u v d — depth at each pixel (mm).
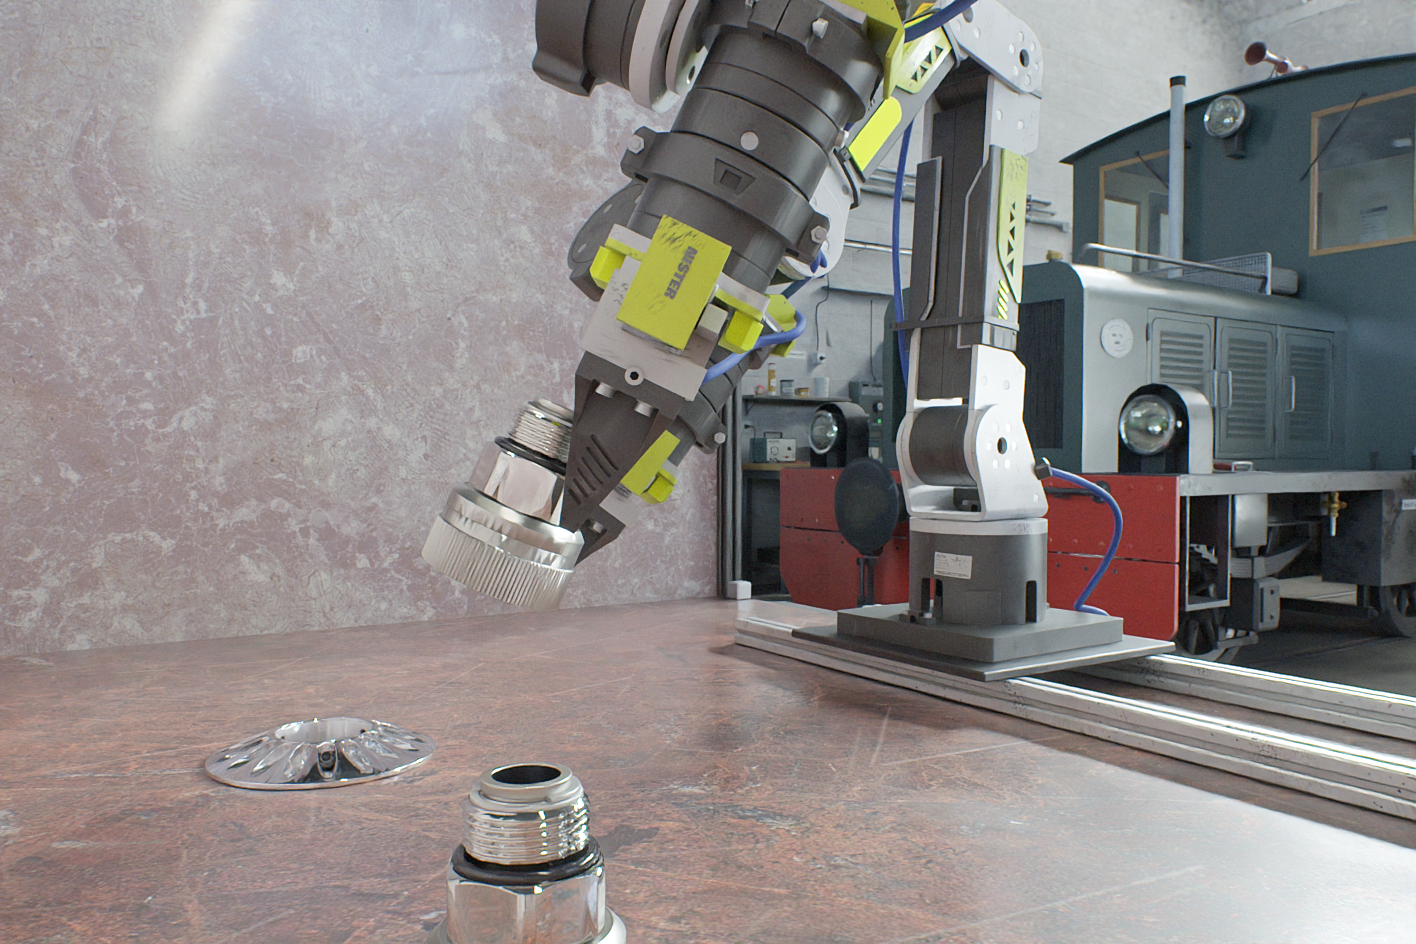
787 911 363
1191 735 538
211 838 431
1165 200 6976
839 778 513
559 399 1061
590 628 950
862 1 368
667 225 302
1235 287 5219
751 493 7622
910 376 751
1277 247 5469
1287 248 5427
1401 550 4512
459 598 1010
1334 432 5121
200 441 885
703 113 370
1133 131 6145
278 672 756
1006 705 637
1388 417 5046
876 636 742
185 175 874
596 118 1076
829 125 377
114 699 672
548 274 1051
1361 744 576
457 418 1004
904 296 4873
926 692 693
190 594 884
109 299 847
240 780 496
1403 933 348
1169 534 3575
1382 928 352
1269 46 10922
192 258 879
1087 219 6408
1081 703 593
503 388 1029
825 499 5040
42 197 821
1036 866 404
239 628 905
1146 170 6769
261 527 912
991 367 717
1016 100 729
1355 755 484
